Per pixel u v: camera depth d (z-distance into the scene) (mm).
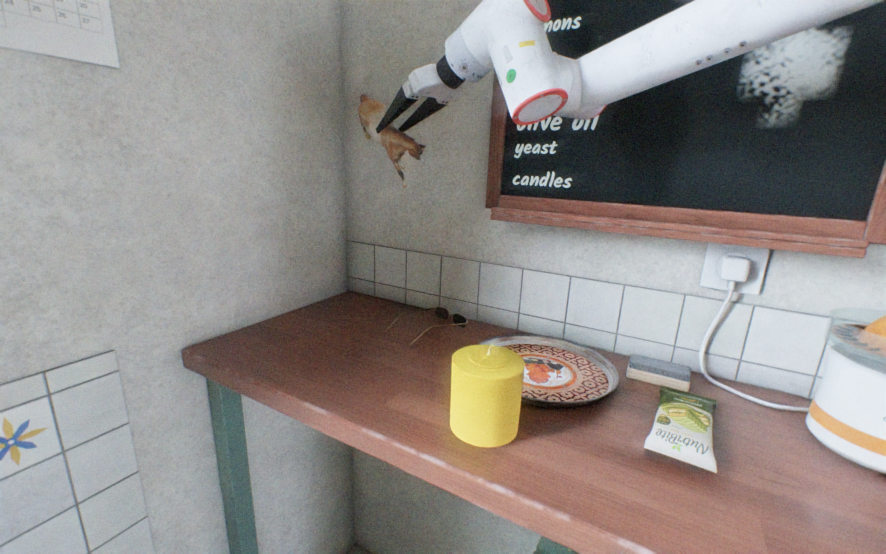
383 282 1078
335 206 1062
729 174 659
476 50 602
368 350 790
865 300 619
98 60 599
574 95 592
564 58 579
